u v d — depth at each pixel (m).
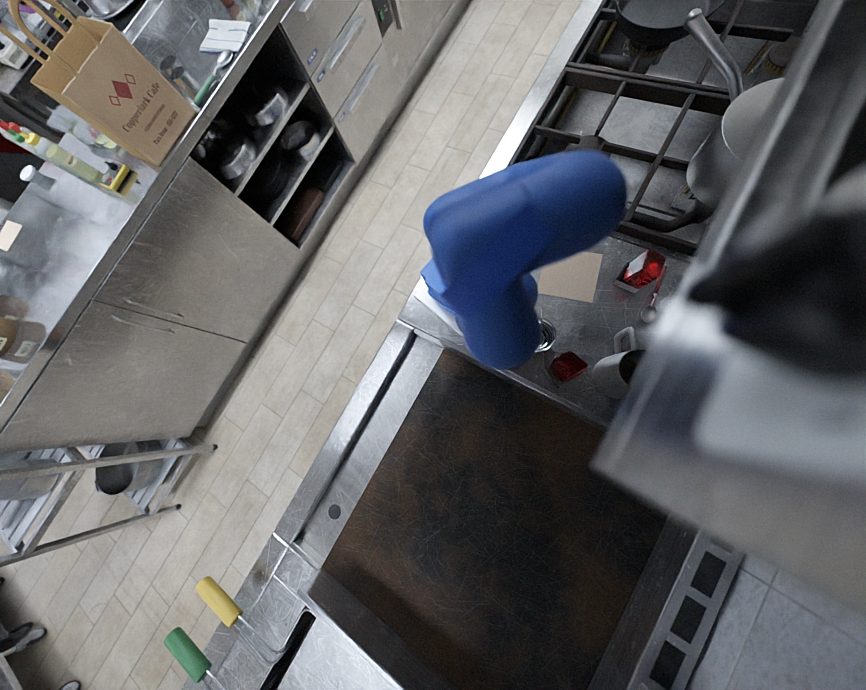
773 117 0.172
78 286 1.004
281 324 1.854
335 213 1.928
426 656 0.543
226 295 1.461
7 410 0.985
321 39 1.291
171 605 1.623
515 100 1.826
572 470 0.555
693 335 0.133
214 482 1.723
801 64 0.173
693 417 0.105
